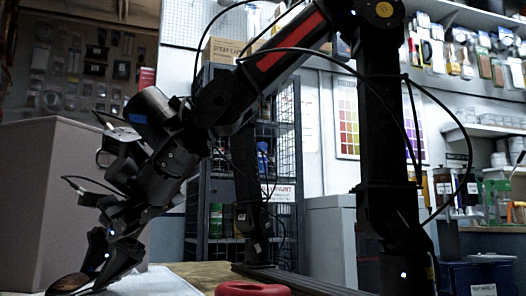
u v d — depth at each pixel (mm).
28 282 668
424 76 3216
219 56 2152
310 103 2751
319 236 2072
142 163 509
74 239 753
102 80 4329
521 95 3633
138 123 480
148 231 969
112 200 502
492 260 2215
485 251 2623
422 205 2123
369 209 443
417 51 3027
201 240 1851
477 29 3519
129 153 516
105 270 610
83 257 770
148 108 476
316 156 2664
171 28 2473
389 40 514
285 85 2427
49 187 711
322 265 2017
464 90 3357
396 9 498
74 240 753
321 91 2787
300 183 2123
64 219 736
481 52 3216
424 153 3020
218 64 2114
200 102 471
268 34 2739
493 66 3384
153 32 4681
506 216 3201
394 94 485
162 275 902
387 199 446
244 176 873
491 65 3407
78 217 767
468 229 2752
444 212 2275
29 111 3979
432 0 3063
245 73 488
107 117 4252
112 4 4180
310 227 2175
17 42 4097
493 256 2104
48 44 4209
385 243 472
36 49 3979
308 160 2633
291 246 2194
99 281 608
